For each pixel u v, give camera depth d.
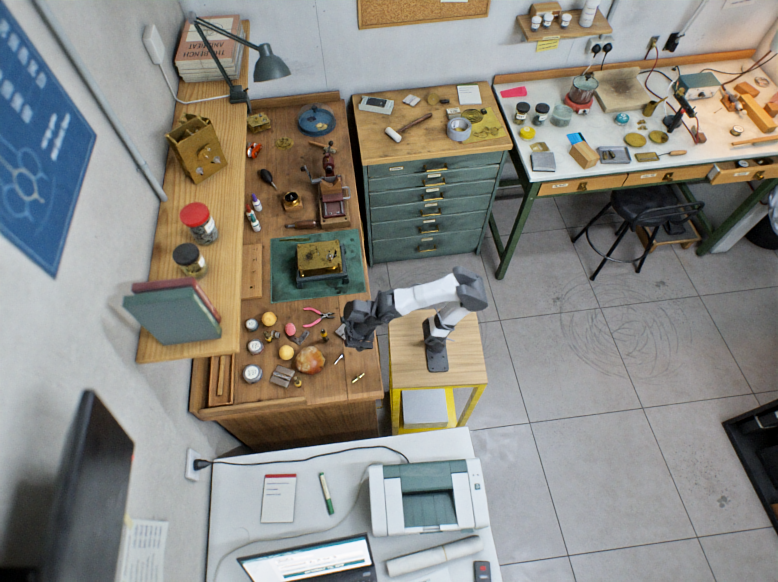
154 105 1.500
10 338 0.773
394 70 2.264
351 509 1.520
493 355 2.573
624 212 2.386
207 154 1.427
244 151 1.560
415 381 1.558
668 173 2.140
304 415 1.711
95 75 1.151
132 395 1.144
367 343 1.469
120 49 1.305
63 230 0.945
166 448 1.293
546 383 2.482
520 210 2.287
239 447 1.974
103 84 1.186
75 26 1.087
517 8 2.075
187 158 1.395
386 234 2.619
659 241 2.791
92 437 0.688
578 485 2.220
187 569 1.334
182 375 1.464
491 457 2.297
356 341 1.441
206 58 1.680
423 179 2.274
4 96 0.825
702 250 2.818
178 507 1.324
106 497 0.764
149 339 1.203
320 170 2.098
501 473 2.258
